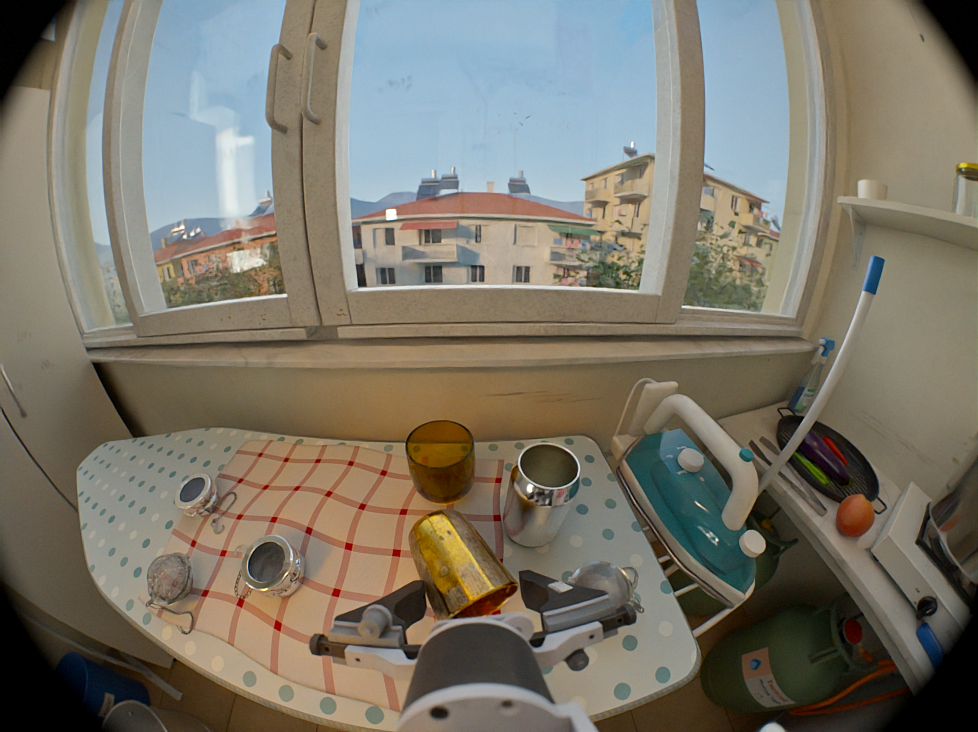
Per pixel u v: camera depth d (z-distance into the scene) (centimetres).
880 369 26.7
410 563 21.1
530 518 20.4
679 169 29.7
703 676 32.4
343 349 36.4
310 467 30.5
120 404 36.5
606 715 7.9
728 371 48.2
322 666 10.1
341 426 44.2
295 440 34.8
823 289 41.8
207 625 8.6
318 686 8.4
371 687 9.6
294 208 27.7
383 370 39.9
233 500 22.2
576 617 9.4
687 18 17.2
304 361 32.6
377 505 27.0
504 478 32.3
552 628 9.0
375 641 7.8
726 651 31.8
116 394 34.8
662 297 38.6
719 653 33.5
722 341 43.8
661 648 12.0
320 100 21.8
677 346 40.6
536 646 8.3
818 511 22.8
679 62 21.7
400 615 11.6
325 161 25.8
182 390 37.3
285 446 33.1
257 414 41.6
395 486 29.9
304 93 18.5
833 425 39.7
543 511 19.5
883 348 26.0
